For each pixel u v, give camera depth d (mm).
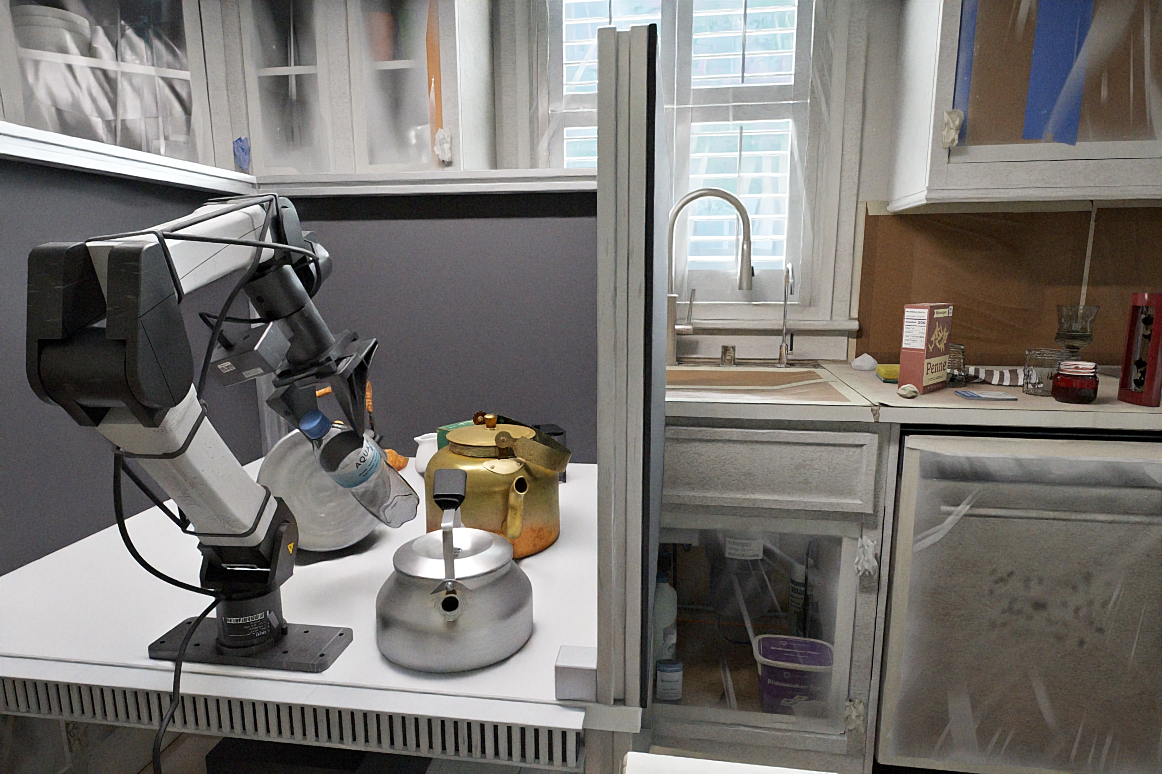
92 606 815
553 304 1353
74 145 946
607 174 542
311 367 764
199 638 724
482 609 684
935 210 1853
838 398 1442
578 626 765
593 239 1319
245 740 1081
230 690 656
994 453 1295
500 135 2011
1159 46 1445
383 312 1406
